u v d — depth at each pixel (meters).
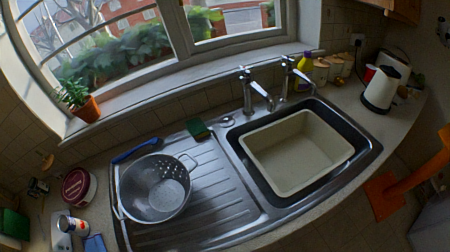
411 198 0.755
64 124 0.565
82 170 0.524
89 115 0.519
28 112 0.360
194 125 0.630
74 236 0.367
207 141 0.611
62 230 0.295
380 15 0.592
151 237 0.383
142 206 0.421
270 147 0.729
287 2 0.596
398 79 0.393
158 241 0.372
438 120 0.547
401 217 0.693
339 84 0.685
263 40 0.736
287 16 0.668
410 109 0.504
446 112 0.439
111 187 0.518
